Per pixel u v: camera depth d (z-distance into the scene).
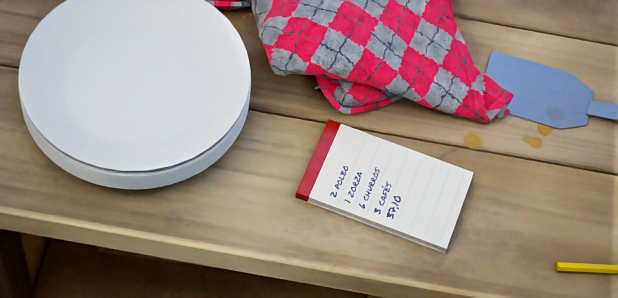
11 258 1.108
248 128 0.992
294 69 0.970
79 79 0.965
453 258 0.949
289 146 0.987
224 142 0.943
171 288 1.324
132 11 0.998
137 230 0.934
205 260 0.950
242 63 0.973
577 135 1.020
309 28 0.970
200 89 0.972
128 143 0.939
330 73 0.968
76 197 0.943
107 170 0.913
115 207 0.942
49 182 0.948
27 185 0.945
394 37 0.991
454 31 1.022
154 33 0.996
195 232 0.938
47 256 1.329
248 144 0.984
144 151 0.931
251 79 1.017
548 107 1.031
